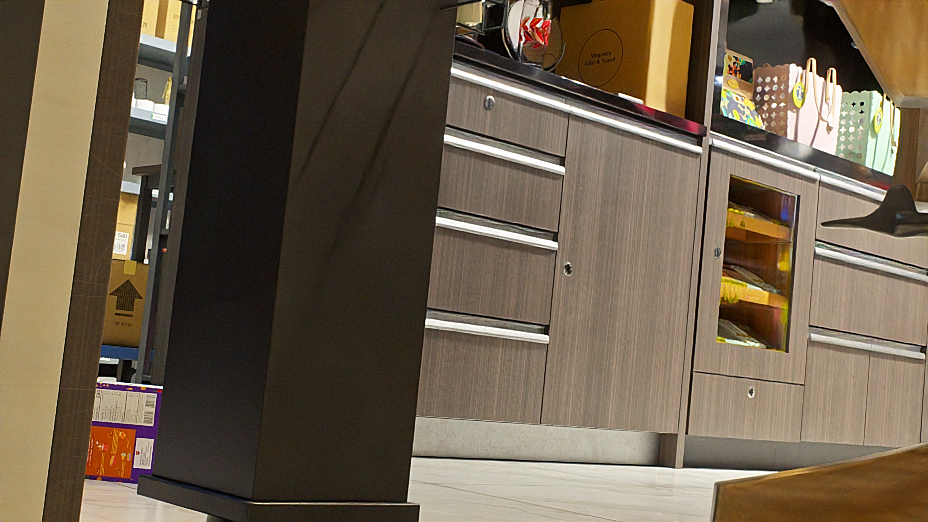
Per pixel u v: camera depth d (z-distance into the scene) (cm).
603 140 306.3
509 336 283.8
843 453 395.7
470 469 251.9
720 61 341.0
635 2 331.5
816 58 437.0
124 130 57.0
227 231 89.8
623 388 311.3
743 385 345.7
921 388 413.3
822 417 372.7
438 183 94.1
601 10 340.3
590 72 339.8
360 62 89.2
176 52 348.1
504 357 283.4
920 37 72.2
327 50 87.2
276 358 84.3
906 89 72.0
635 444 323.4
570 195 298.2
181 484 89.1
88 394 55.8
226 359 87.7
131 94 57.2
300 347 85.7
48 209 54.6
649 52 325.6
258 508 82.5
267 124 87.9
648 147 317.9
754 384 349.2
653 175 319.3
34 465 54.1
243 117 90.3
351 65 88.6
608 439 316.3
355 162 88.8
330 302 87.4
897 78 72.2
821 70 451.2
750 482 82.2
